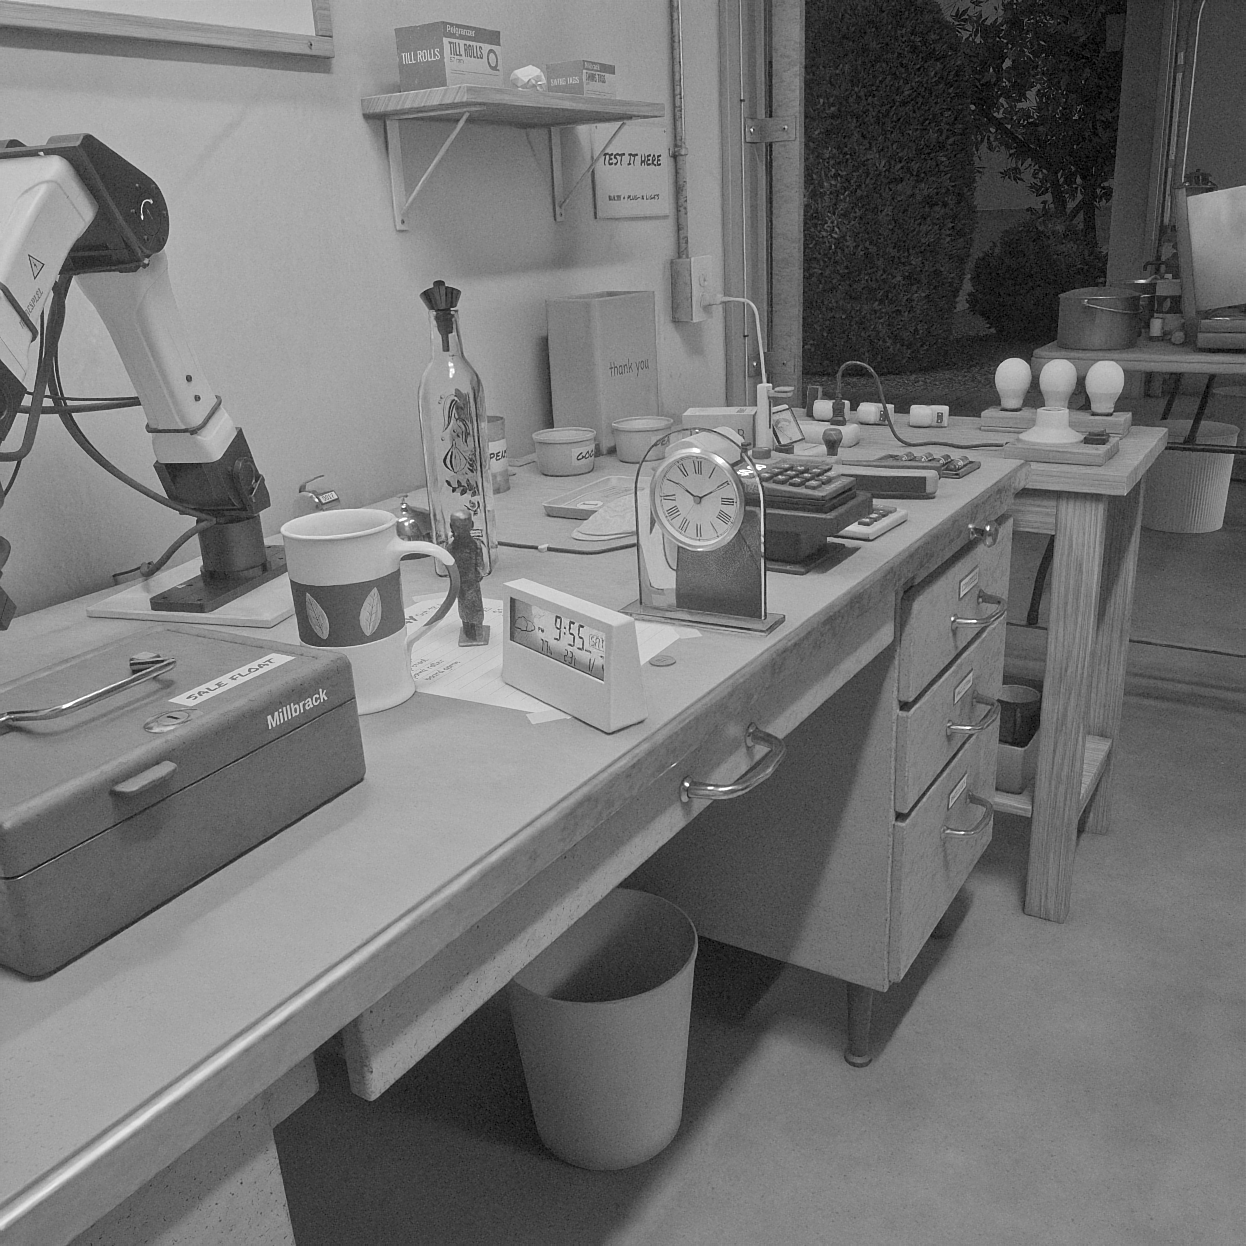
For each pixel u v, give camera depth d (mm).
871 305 7599
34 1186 453
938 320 7776
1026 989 1721
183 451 1086
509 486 1582
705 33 2106
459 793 749
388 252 1524
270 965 582
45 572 1184
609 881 817
